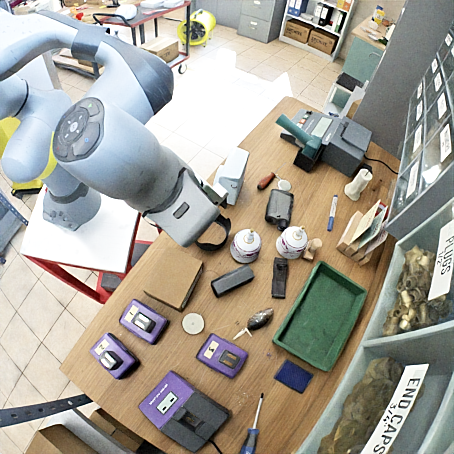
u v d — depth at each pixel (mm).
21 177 439
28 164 435
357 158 810
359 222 765
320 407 526
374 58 1708
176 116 2173
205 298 682
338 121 914
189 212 320
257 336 649
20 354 1223
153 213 327
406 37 598
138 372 580
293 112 1028
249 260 721
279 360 625
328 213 827
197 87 2381
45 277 1480
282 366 610
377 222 685
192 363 605
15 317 1324
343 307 693
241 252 686
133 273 691
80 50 248
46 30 209
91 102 212
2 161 406
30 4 2634
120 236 756
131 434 633
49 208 703
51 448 312
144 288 619
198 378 590
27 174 444
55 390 1172
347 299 704
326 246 776
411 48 618
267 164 889
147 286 621
